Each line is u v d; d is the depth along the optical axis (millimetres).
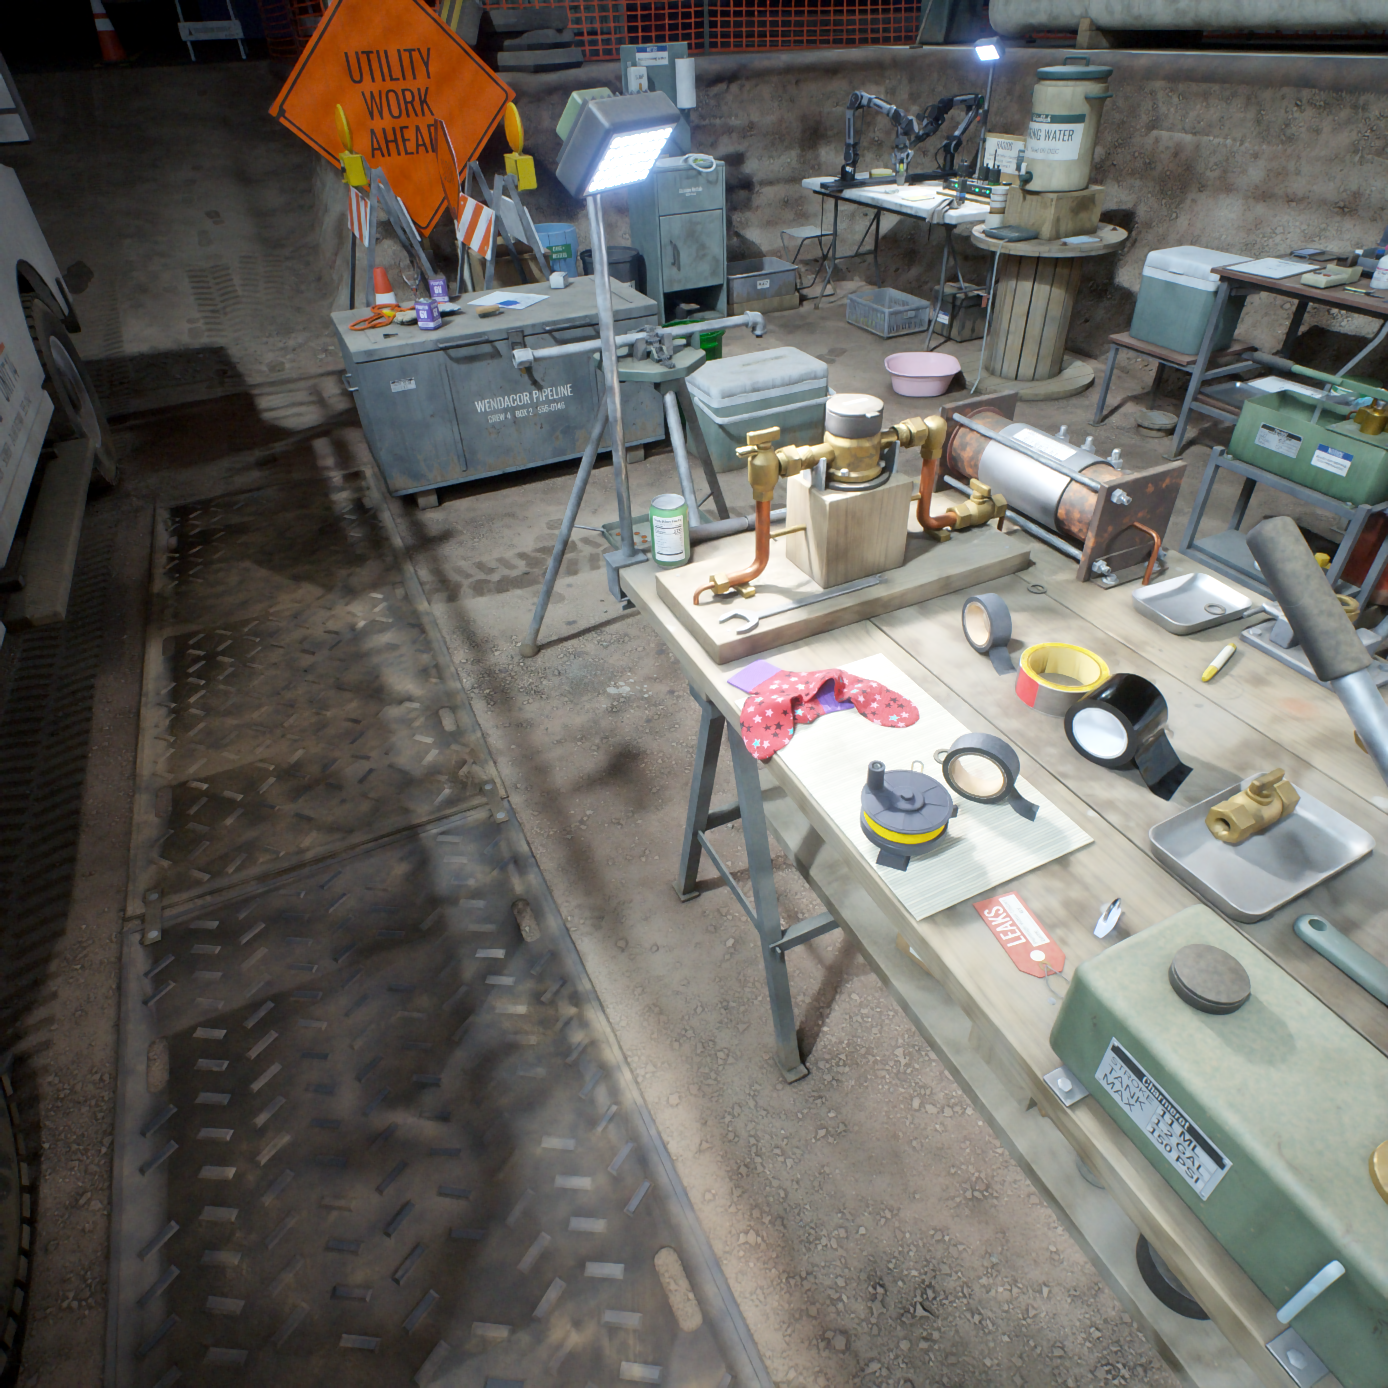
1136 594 1356
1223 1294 642
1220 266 3398
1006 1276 1409
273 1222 1505
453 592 3148
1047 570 1456
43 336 3474
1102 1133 736
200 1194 1545
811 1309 1382
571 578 3197
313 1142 1610
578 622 2965
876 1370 1318
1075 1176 1196
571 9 6115
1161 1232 684
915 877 952
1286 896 913
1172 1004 685
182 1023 1812
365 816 2267
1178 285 3630
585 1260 1443
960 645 1296
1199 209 4499
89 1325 1398
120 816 2302
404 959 1917
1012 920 906
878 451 1290
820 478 1284
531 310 3569
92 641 2969
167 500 3845
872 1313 1376
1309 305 4102
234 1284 1432
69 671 2834
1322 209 4051
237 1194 1543
